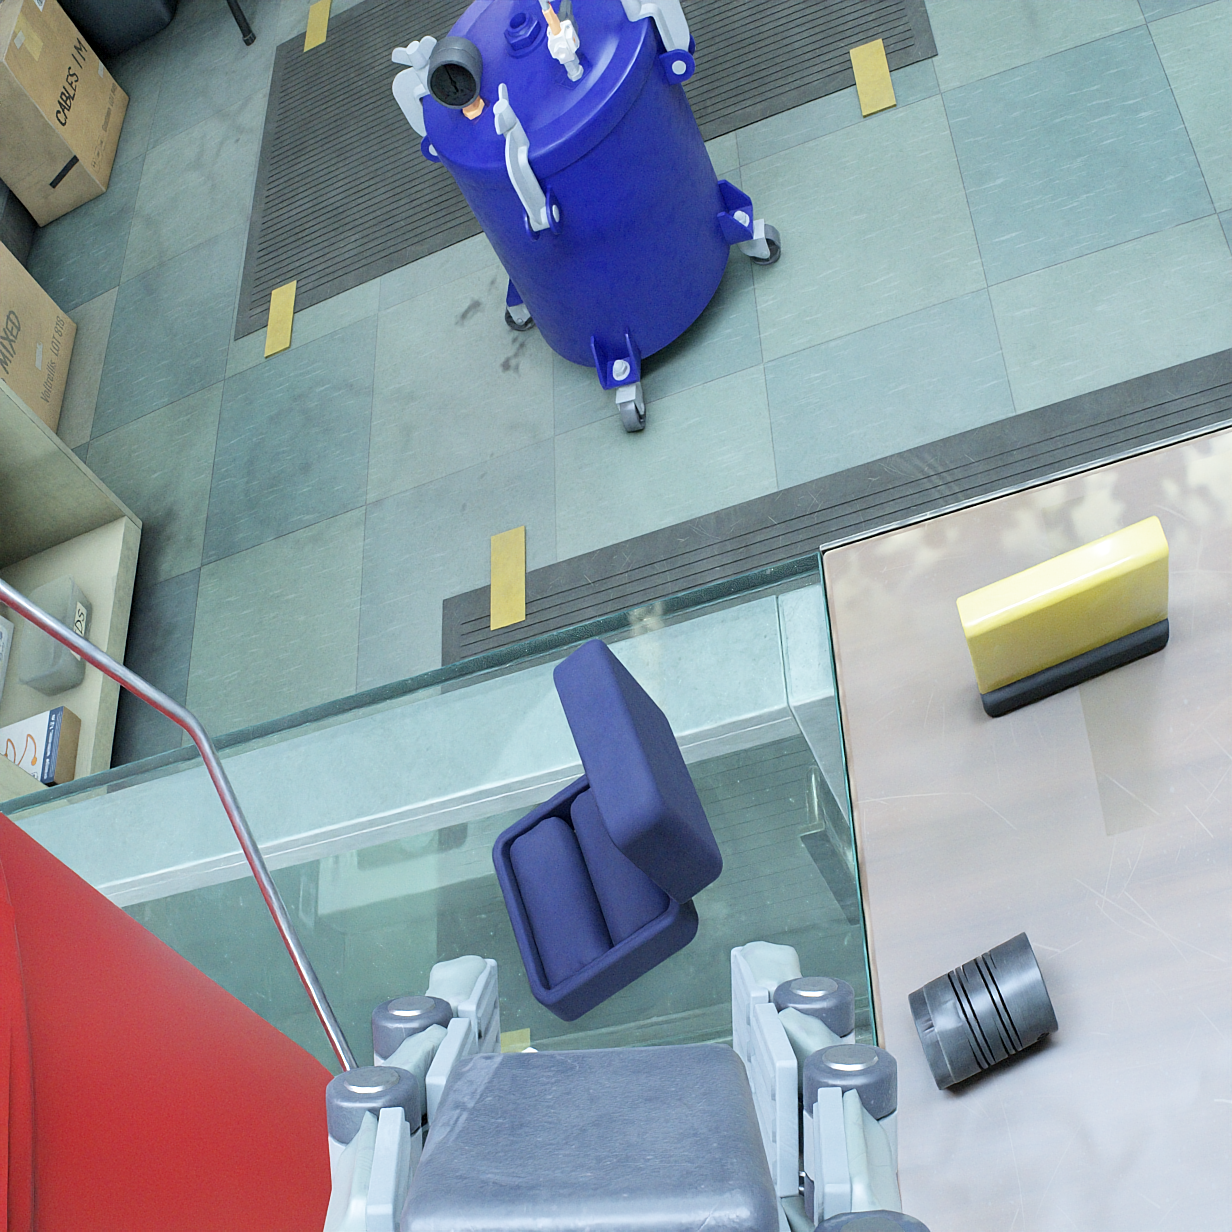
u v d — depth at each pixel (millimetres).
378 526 1853
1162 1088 351
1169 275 1515
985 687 404
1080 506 433
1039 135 1674
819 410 1637
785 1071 200
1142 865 378
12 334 2193
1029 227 1622
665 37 1488
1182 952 364
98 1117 264
